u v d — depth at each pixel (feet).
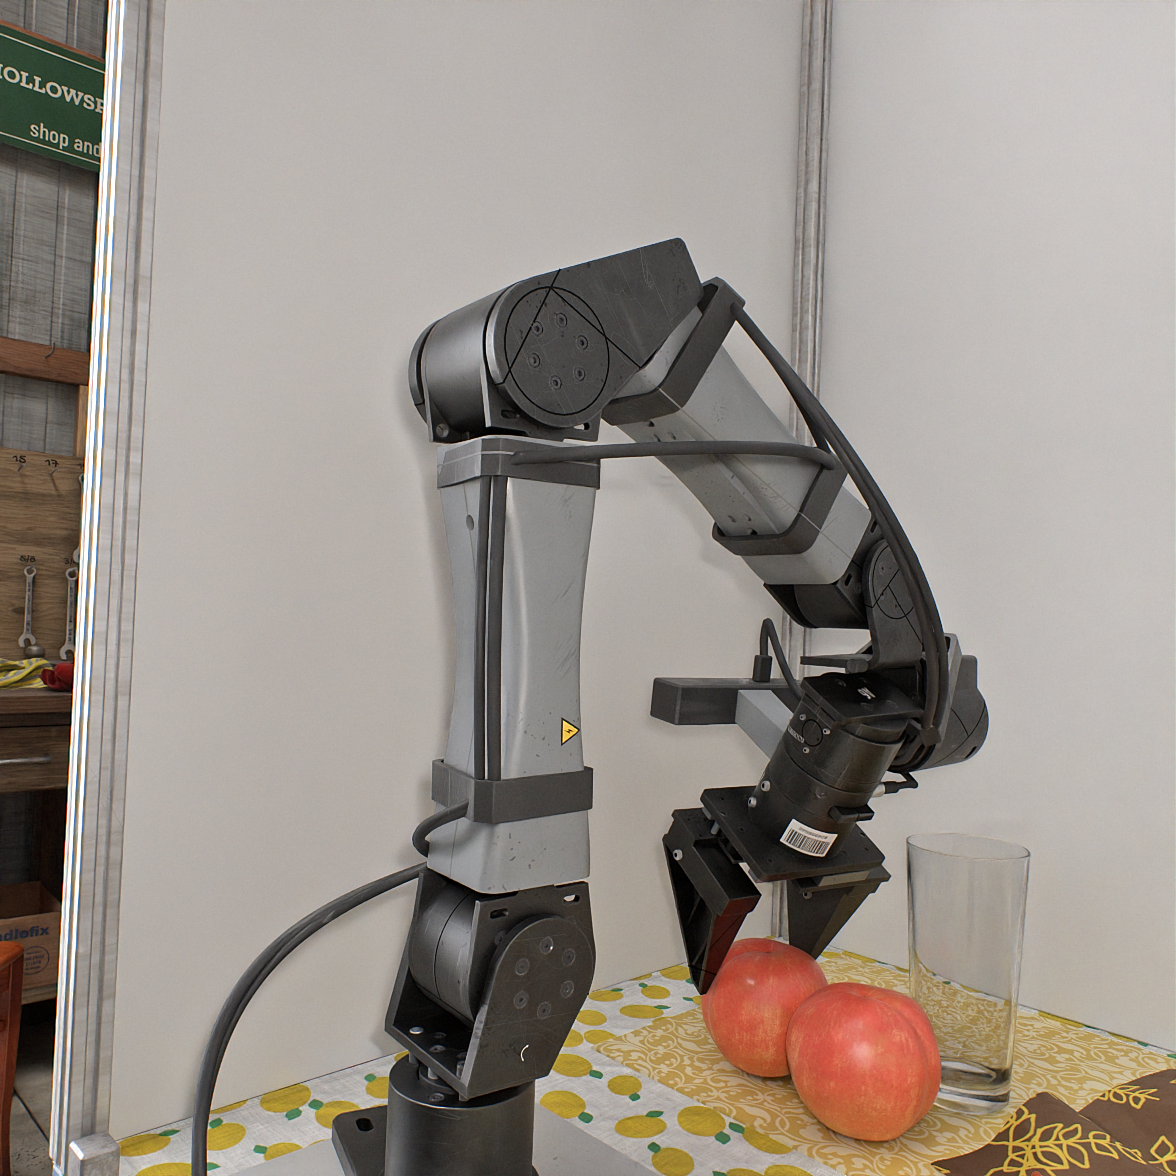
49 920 7.359
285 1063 1.916
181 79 1.765
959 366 2.689
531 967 1.366
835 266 2.989
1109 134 2.435
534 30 2.317
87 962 1.610
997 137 2.641
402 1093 1.374
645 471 2.585
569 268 1.400
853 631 2.888
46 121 8.610
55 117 8.657
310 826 1.947
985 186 2.659
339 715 1.988
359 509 2.015
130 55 1.643
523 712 1.382
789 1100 1.933
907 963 2.719
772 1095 1.951
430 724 2.136
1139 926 2.307
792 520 1.717
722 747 2.808
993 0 2.666
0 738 6.953
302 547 1.930
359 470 2.014
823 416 1.504
